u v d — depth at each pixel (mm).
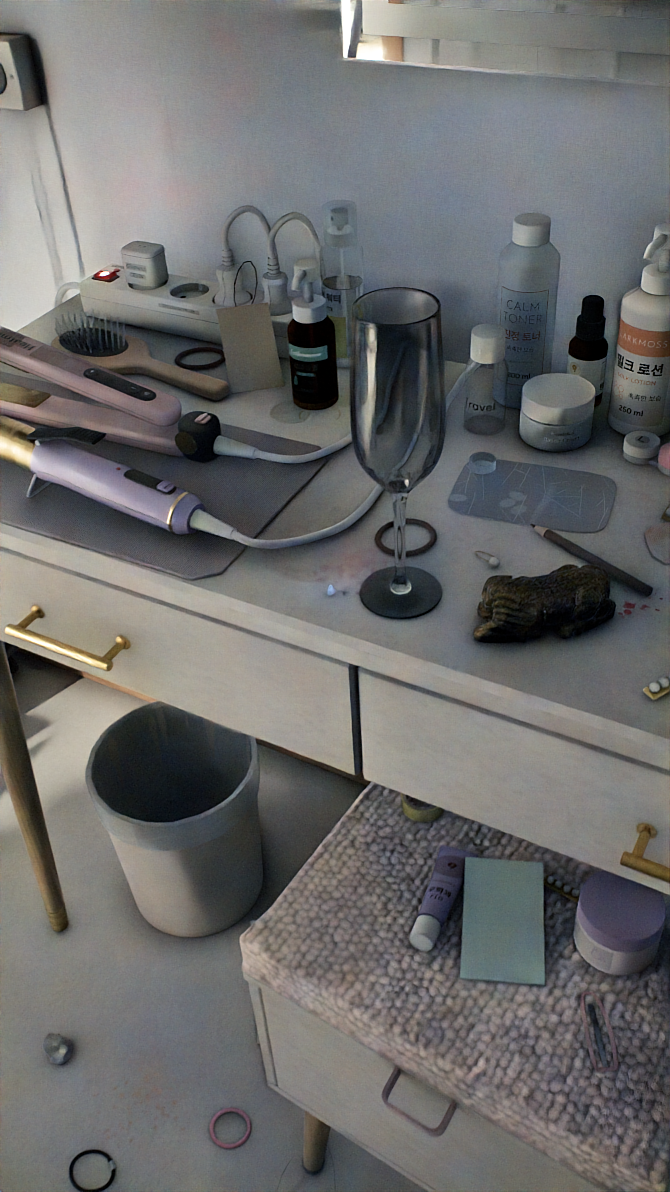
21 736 1185
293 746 834
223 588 772
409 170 987
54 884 1352
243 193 1089
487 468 864
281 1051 965
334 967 854
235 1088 1240
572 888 894
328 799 1563
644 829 691
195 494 862
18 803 1241
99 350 1040
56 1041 1270
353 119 984
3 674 1118
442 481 864
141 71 1063
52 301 1315
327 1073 933
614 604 715
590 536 797
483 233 988
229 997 1329
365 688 750
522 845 936
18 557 866
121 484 813
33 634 870
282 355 1038
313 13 944
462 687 693
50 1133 1211
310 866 930
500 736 710
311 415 956
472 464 866
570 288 979
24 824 1266
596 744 664
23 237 1275
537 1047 795
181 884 1312
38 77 1128
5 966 1378
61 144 1166
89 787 1276
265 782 1595
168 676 862
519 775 724
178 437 887
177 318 1076
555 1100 764
